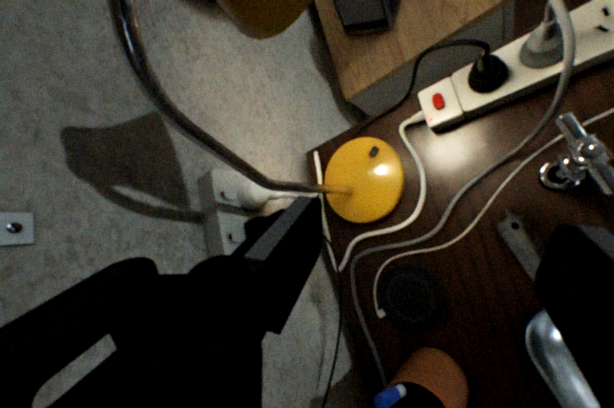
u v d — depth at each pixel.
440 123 0.347
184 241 0.294
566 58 0.216
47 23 0.257
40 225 0.208
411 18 0.639
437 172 0.375
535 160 0.313
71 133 0.243
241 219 0.322
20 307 0.187
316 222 0.086
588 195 0.287
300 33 0.740
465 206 0.353
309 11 0.857
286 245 0.064
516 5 0.922
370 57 0.699
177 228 0.293
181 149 0.328
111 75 0.288
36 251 0.201
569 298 0.061
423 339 0.379
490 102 0.316
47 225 0.211
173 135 0.325
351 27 0.695
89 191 0.239
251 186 0.322
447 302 0.362
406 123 0.389
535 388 0.307
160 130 0.313
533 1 0.896
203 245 0.311
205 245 0.313
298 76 0.644
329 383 0.358
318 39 0.839
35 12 0.252
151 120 0.308
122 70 0.300
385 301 0.405
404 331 0.395
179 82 0.358
